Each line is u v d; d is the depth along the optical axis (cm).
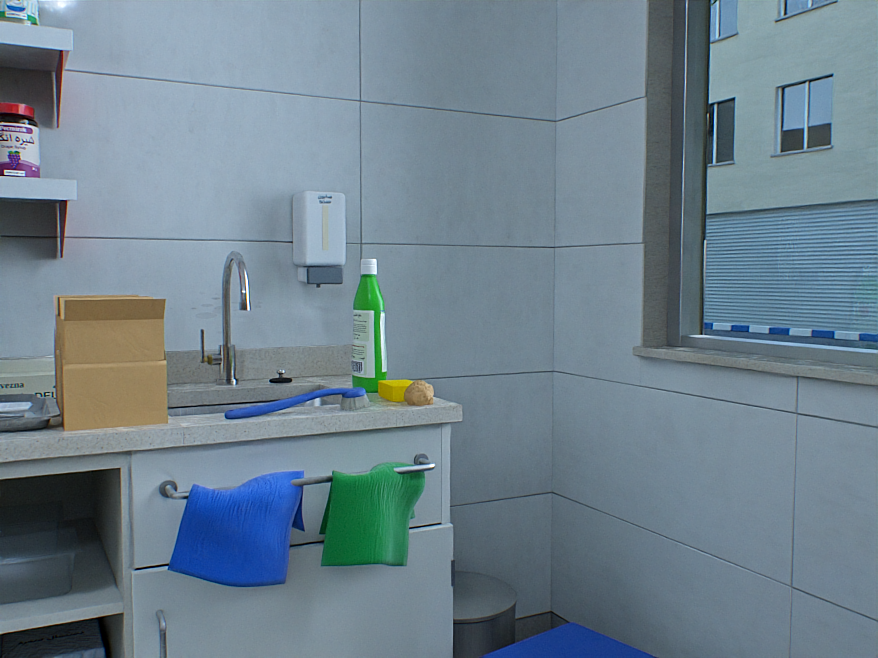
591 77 210.2
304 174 193.2
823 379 152.9
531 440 226.6
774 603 164.4
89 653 145.6
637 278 197.2
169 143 179.2
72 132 170.4
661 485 191.9
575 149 216.9
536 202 222.7
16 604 128.5
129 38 174.3
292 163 191.8
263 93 187.8
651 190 195.6
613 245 204.6
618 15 200.4
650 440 194.8
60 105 169.1
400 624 149.7
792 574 160.3
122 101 174.4
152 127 177.4
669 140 197.2
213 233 184.5
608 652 159.5
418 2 203.7
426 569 151.5
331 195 187.5
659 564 193.3
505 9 214.9
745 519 170.3
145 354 130.2
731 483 173.3
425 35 205.1
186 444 129.9
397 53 201.9
